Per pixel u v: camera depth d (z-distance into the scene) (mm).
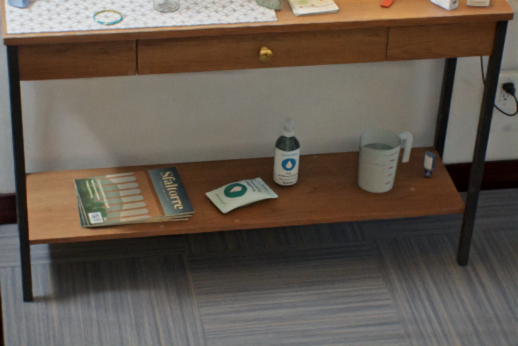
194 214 3726
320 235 3984
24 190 3491
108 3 3375
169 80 3799
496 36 3479
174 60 3359
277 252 3912
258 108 3902
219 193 3771
